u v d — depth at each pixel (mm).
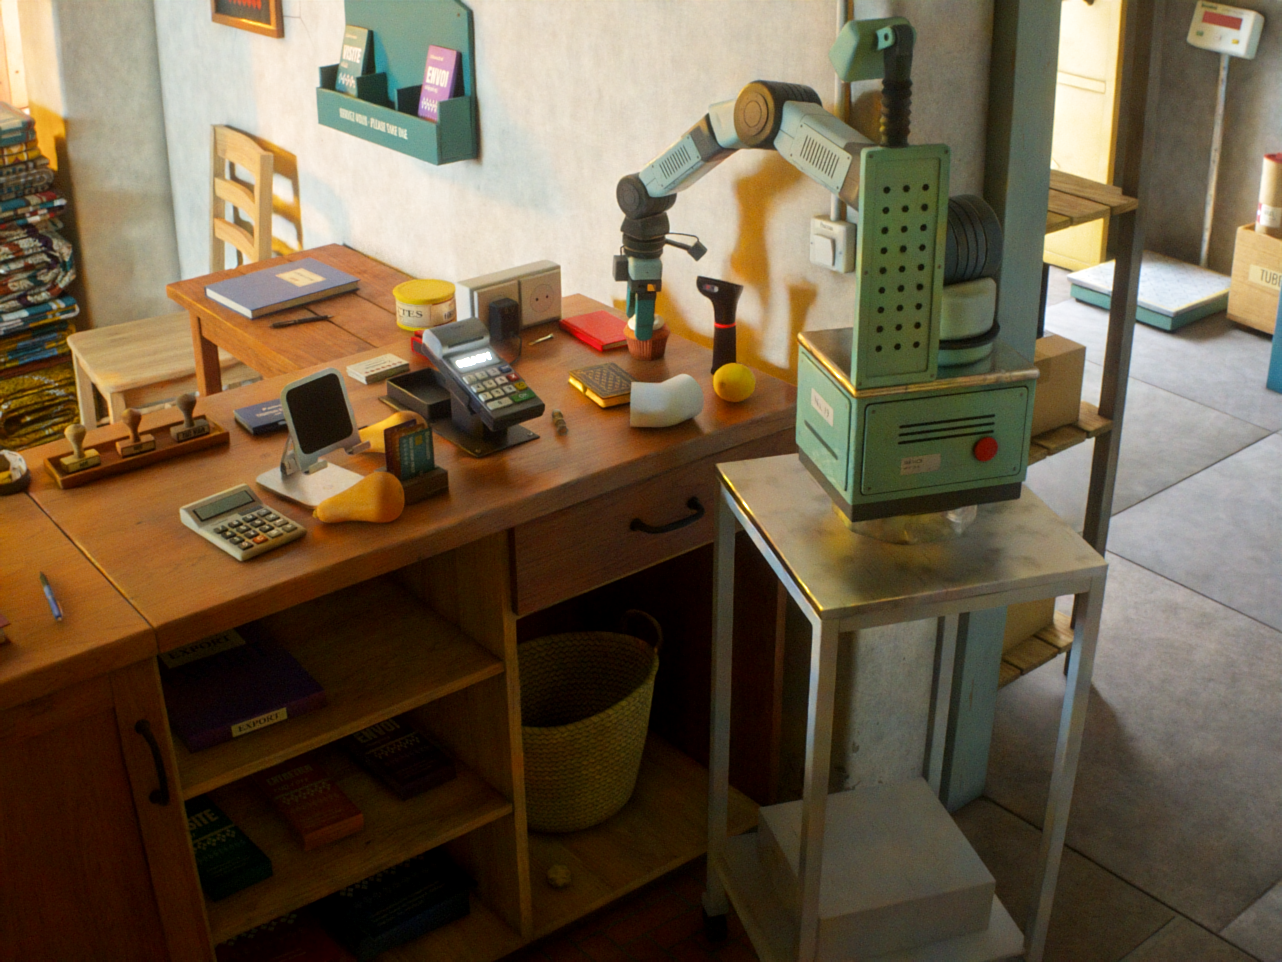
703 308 2768
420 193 3412
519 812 2470
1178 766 3123
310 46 3627
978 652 2867
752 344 2692
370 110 3287
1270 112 5316
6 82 8561
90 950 2026
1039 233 2555
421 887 2590
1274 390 4838
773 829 2484
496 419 2264
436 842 2385
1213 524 4052
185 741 2134
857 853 2426
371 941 2518
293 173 3874
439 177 3333
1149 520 4078
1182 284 5455
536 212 3085
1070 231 5796
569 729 2657
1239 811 2981
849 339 2110
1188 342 5217
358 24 3395
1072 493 4222
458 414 2384
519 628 3075
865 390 1966
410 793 2462
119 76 4310
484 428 2341
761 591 2711
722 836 2606
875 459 2011
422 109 3196
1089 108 5560
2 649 1844
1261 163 5409
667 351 2670
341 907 2542
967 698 2898
